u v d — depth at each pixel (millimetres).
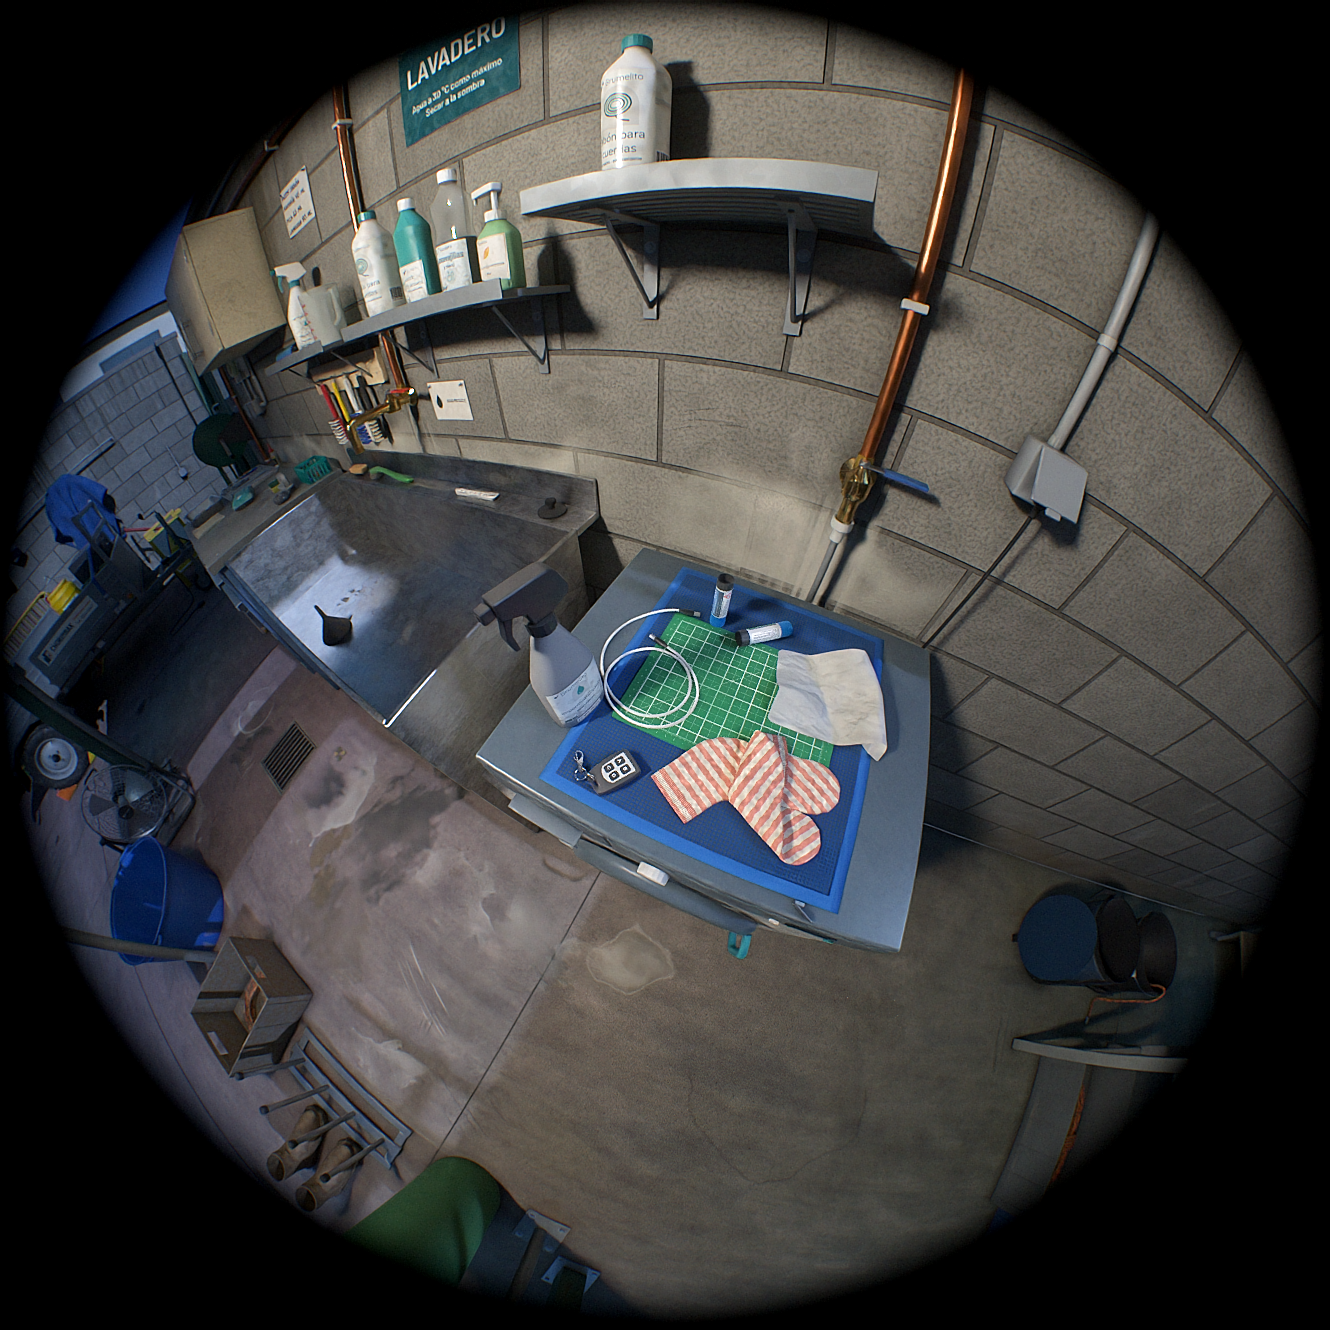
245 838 963
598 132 221
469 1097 608
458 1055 687
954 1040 681
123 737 1068
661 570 681
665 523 746
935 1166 401
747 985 878
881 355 356
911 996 804
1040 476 296
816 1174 470
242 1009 555
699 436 569
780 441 517
